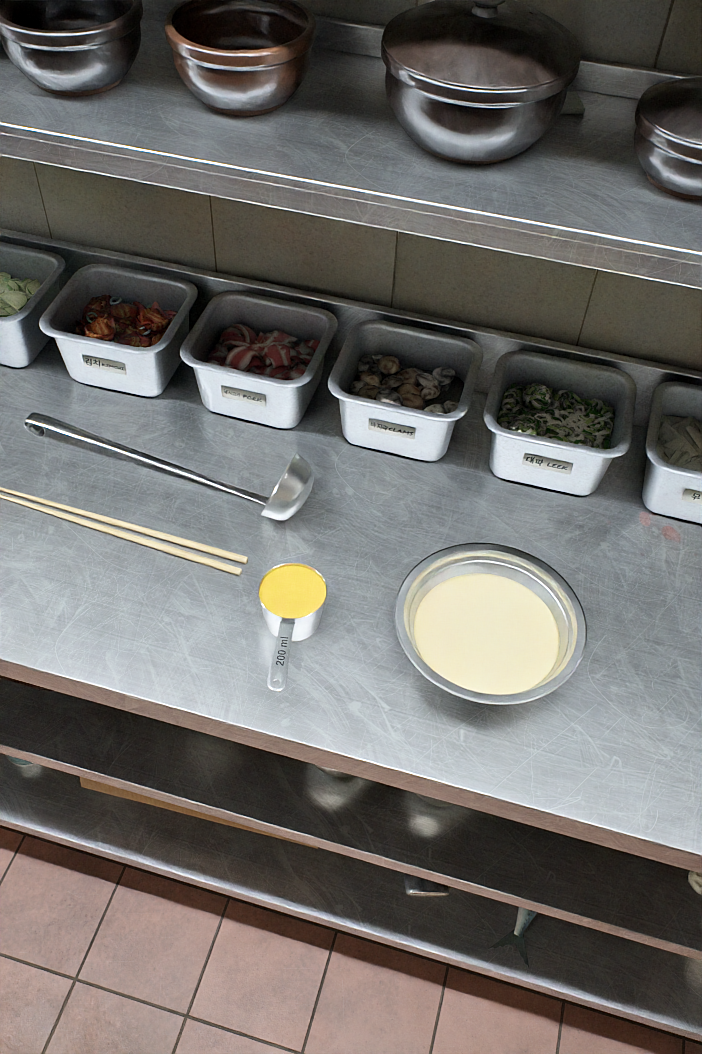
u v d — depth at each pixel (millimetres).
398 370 1246
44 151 909
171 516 1141
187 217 1252
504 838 1238
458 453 1225
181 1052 1526
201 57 859
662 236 814
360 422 1179
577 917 1184
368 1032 1553
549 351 1218
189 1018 1558
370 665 1017
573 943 1463
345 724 971
